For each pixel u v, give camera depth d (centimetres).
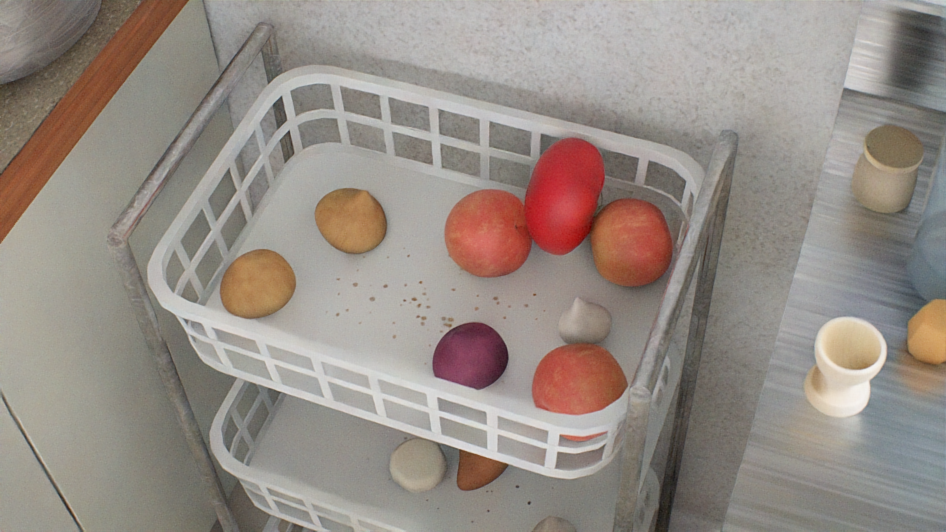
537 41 119.1
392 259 124.8
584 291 121.0
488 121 123.5
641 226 115.3
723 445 157.7
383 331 119.3
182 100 133.0
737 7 107.1
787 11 105.4
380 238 124.3
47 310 118.5
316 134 142.2
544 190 114.5
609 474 139.8
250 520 183.4
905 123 103.3
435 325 119.4
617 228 115.6
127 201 127.6
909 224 96.3
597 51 117.2
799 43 107.4
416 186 130.8
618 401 100.5
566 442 110.5
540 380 107.2
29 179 106.3
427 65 127.2
